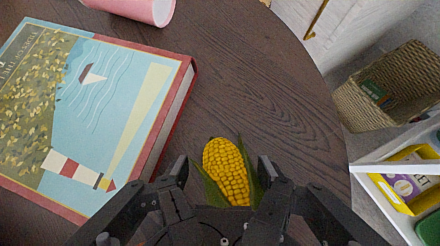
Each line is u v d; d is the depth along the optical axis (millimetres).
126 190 107
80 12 290
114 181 163
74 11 292
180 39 253
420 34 588
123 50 207
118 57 204
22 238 195
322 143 191
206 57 239
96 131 180
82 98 193
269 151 195
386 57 581
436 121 548
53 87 201
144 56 201
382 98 729
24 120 192
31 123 190
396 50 582
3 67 218
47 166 174
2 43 288
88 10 290
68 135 182
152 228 184
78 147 176
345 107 655
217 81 227
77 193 163
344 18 389
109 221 83
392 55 645
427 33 571
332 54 534
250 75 224
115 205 94
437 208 483
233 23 251
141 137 173
